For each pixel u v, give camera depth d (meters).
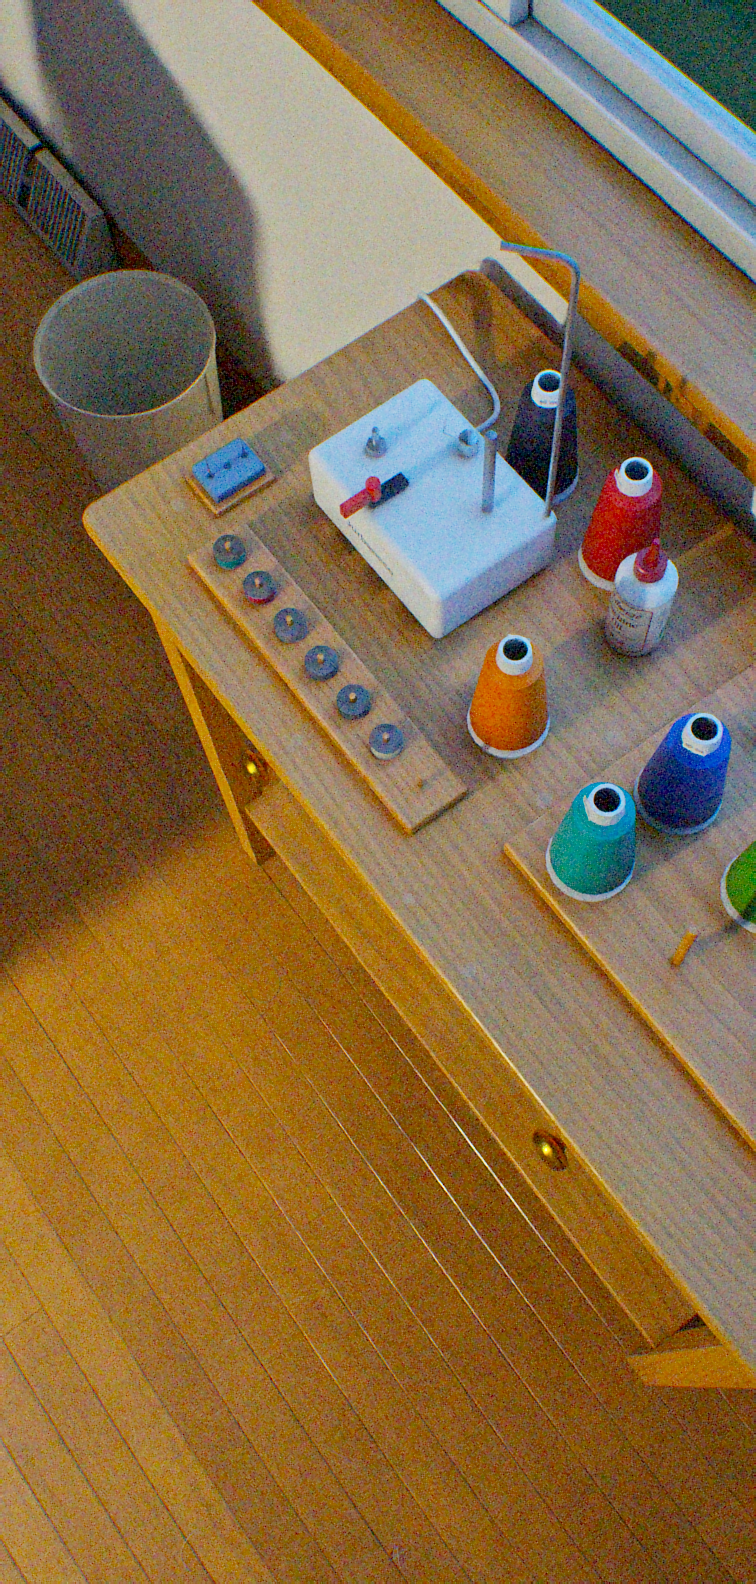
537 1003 0.985
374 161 1.332
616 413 1.174
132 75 1.731
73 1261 1.662
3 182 2.265
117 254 2.224
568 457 1.102
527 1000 0.986
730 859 1.004
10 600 2.010
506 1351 1.607
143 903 1.828
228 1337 1.624
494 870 1.024
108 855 1.855
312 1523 1.547
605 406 1.177
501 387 1.189
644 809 1.016
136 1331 1.630
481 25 1.157
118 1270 1.656
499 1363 1.603
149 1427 1.590
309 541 1.138
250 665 1.096
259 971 1.787
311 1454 1.574
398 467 1.076
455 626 1.088
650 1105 0.956
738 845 1.008
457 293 1.228
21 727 1.932
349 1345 1.616
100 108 1.908
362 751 1.049
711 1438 1.565
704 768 0.928
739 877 0.955
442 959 1.000
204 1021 1.765
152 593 1.124
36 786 1.897
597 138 1.118
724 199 1.062
